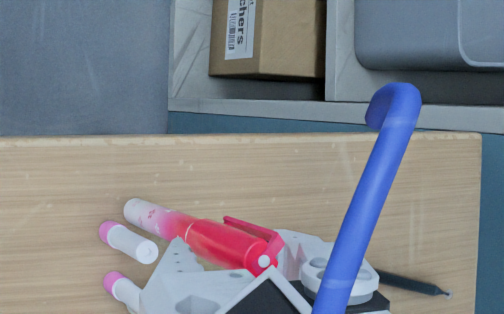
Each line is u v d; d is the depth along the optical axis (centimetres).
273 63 93.3
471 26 80.3
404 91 10.5
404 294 46.0
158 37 111.8
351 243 9.7
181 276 20.7
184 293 19.5
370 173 10.0
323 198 42.2
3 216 32.0
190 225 28.5
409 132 10.3
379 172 10.0
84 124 105.6
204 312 19.4
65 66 103.5
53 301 33.5
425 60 64.1
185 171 37.4
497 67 62.6
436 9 61.7
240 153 39.1
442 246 47.6
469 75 80.9
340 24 71.1
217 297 19.5
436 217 47.2
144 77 110.8
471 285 49.3
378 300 21.3
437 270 47.5
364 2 70.0
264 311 16.3
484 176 53.2
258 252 24.6
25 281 32.6
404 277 44.9
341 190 42.9
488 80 82.6
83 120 105.5
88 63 105.5
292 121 75.2
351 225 9.8
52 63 102.3
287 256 26.7
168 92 103.7
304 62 95.9
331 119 69.4
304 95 114.8
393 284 44.3
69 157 33.8
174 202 37.1
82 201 34.3
